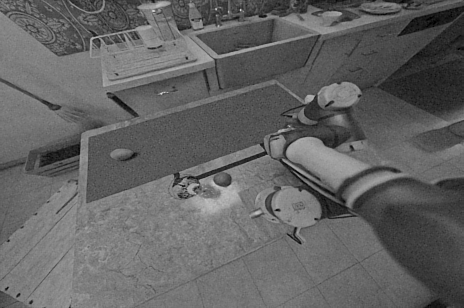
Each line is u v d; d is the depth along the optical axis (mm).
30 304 733
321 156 175
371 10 866
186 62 674
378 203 105
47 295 749
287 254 922
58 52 822
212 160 563
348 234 962
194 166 551
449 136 1336
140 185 522
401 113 1526
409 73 1904
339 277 848
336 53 978
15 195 1262
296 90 1208
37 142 1299
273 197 288
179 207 471
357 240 941
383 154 1273
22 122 1097
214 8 852
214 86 851
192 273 377
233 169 536
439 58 1922
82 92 1061
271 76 949
